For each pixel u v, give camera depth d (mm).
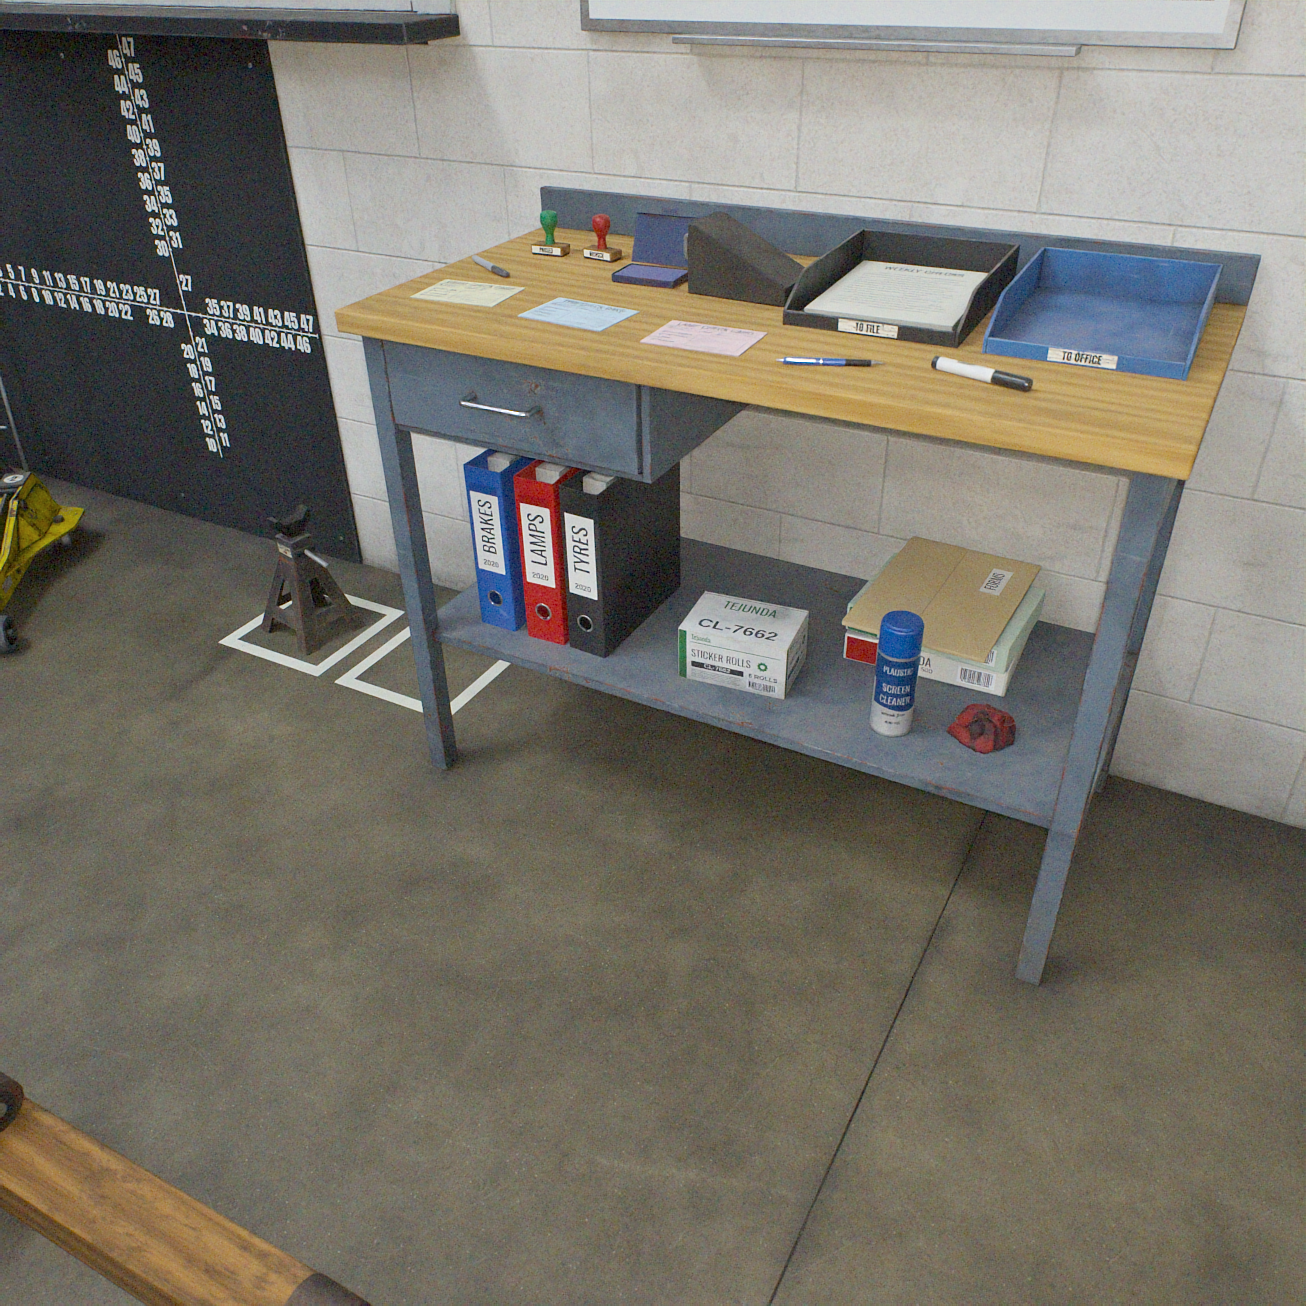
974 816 2110
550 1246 1450
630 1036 1716
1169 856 2012
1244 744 2038
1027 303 1684
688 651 1912
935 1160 1538
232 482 3050
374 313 1724
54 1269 1439
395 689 2492
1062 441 1300
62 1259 1450
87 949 1883
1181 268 1654
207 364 2859
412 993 1793
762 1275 1414
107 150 2655
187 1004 1784
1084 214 1733
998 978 1794
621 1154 1555
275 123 2378
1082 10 1589
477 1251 1447
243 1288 1316
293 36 2074
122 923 1930
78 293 2966
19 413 3377
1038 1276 1406
